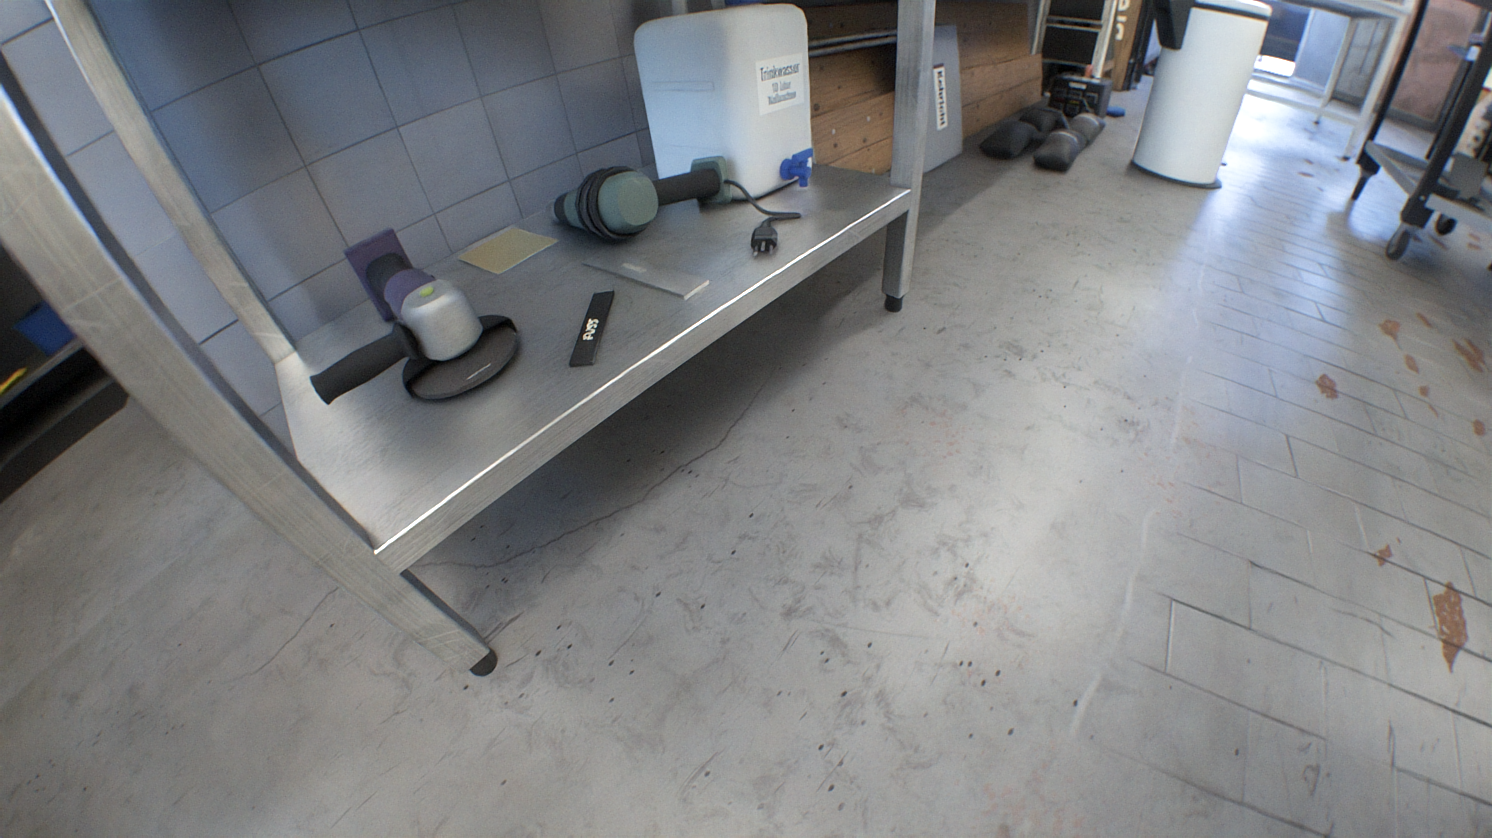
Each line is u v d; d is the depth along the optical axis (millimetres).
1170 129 1225
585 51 801
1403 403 561
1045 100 2235
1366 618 369
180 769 420
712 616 533
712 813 392
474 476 393
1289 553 451
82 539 739
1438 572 367
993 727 408
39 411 1344
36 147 120
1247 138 1764
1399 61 868
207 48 422
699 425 748
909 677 456
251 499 261
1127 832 317
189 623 576
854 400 745
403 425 455
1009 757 386
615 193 598
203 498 779
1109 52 2230
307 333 685
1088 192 1261
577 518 651
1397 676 316
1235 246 985
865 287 973
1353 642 358
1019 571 515
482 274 686
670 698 473
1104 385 700
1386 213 1133
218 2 404
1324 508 477
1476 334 641
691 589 559
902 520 587
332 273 678
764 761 420
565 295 595
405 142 670
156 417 204
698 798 403
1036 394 705
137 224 450
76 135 353
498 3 657
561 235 746
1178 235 1040
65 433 1114
